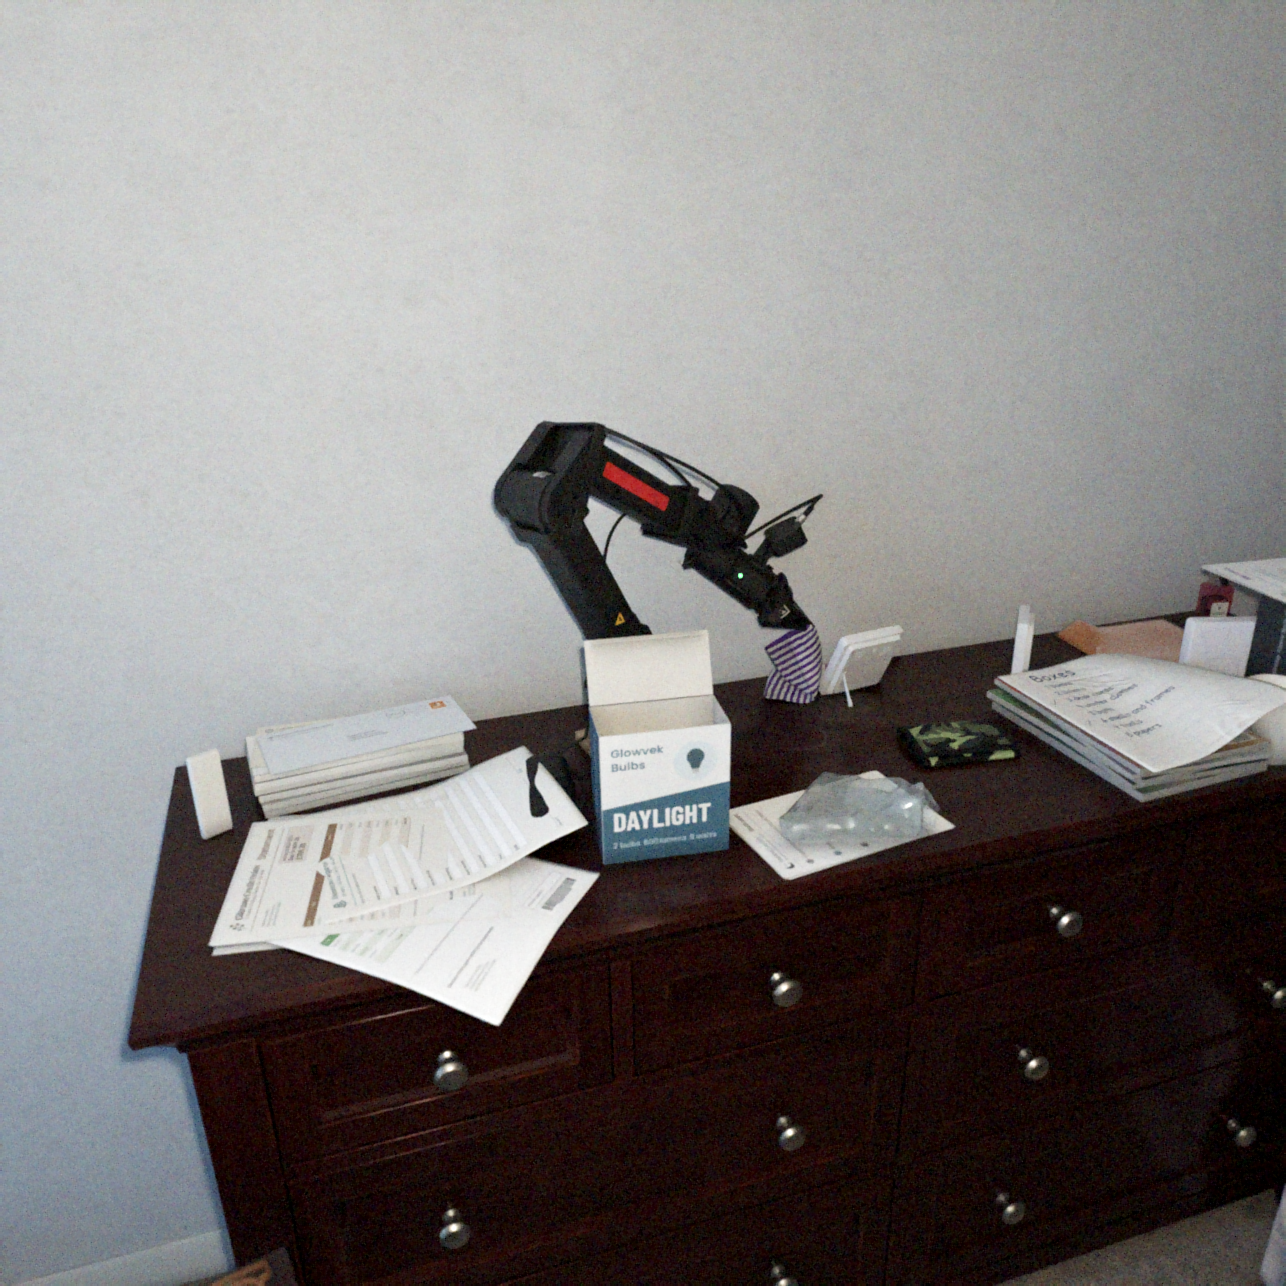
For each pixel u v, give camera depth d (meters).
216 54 1.090
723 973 1.147
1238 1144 1.535
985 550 1.612
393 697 1.402
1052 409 1.558
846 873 1.090
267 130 1.128
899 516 1.543
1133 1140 1.497
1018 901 1.249
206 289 1.164
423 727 1.289
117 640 1.268
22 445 1.163
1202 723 1.249
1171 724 1.270
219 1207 1.612
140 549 1.239
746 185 1.304
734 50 1.243
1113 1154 1.494
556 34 1.180
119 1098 1.492
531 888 1.068
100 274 1.128
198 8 1.072
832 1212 1.337
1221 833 1.305
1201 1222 1.695
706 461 1.419
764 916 1.108
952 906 1.207
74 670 1.265
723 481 1.437
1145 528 1.692
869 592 1.574
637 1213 1.231
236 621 1.304
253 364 1.206
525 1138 1.134
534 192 1.232
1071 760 1.295
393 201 1.190
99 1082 1.473
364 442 1.274
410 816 1.196
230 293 1.173
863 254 1.382
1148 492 1.668
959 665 1.566
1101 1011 1.371
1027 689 1.388
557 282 1.276
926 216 1.390
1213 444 1.674
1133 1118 1.464
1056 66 1.371
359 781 1.241
